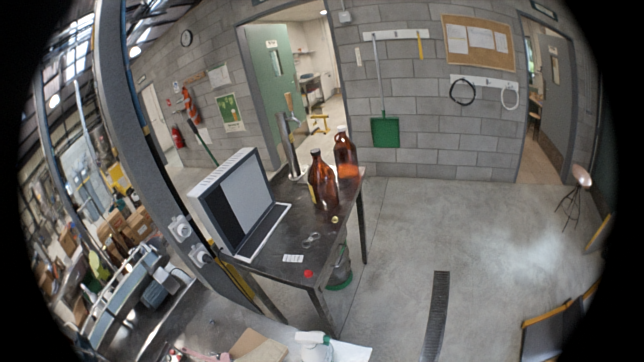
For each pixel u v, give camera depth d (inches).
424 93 79.61
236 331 24.51
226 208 33.22
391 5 64.29
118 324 18.58
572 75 32.68
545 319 20.61
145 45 277.00
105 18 10.44
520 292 38.43
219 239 32.78
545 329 17.43
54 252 82.17
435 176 97.20
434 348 38.15
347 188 45.73
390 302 54.68
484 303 42.91
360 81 87.49
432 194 89.40
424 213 81.40
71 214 50.99
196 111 130.16
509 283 43.60
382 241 75.12
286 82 139.56
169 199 26.80
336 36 79.82
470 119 76.42
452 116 79.46
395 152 99.22
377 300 56.33
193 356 19.99
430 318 46.46
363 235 60.67
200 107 129.93
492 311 39.27
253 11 83.27
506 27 46.13
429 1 57.09
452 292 50.75
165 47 112.19
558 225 47.17
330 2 71.62
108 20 11.22
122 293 23.84
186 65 114.89
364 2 67.30
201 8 88.46
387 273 63.53
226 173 32.90
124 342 17.70
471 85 66.33
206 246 35.92
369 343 45.28
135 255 30.77
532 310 29.68
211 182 31.04
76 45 33.18
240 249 35.57
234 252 34.50
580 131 40.80
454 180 93.42
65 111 161.45
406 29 67.98
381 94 83.55
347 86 90.84
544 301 28.33
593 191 35.84
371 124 94.34
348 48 81.16
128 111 19.65
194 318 26.24
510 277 45.11
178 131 150.26
